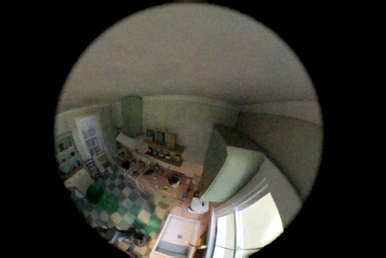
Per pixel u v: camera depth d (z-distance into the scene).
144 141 1.129
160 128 1.207
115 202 0.595
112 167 1.542
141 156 1.544
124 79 0.251
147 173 1.223
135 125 1.116
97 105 0.880
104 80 0.147
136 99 0.949
